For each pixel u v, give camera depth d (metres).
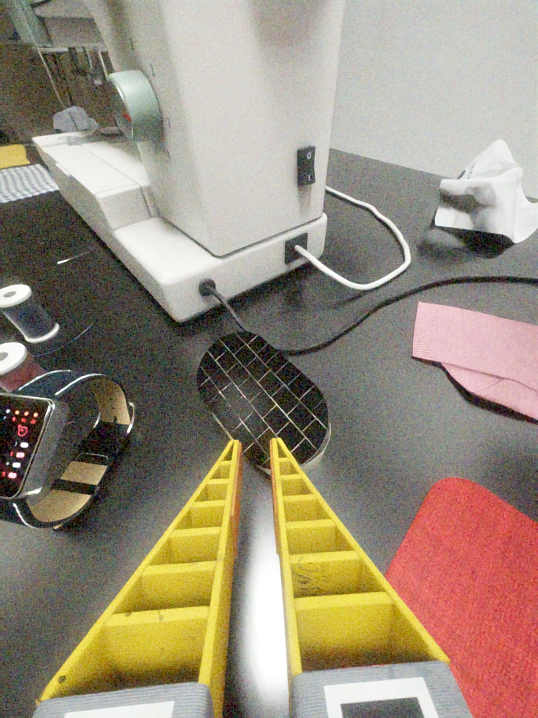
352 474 0.171
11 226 0.410
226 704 0.113
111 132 0.401
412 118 0.731
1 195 0.489
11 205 0.463
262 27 0.167
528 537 0.147
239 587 0.136
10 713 0.113
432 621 0.127
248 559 0.143
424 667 0.053
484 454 0.178
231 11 0.154
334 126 0.900
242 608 0.131
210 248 0.232
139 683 0.068
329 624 0.065
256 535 0.150
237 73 0.172
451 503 0.158
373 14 0.694
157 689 0.051
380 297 0.287
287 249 0.280
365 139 0.846
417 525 0.151
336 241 0.369
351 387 0.213
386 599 0.064
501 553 0.143
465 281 0.304
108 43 0.198
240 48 0.166
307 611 0.063
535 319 0.262
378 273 0.317
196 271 0.232
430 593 0.133
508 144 0.620
